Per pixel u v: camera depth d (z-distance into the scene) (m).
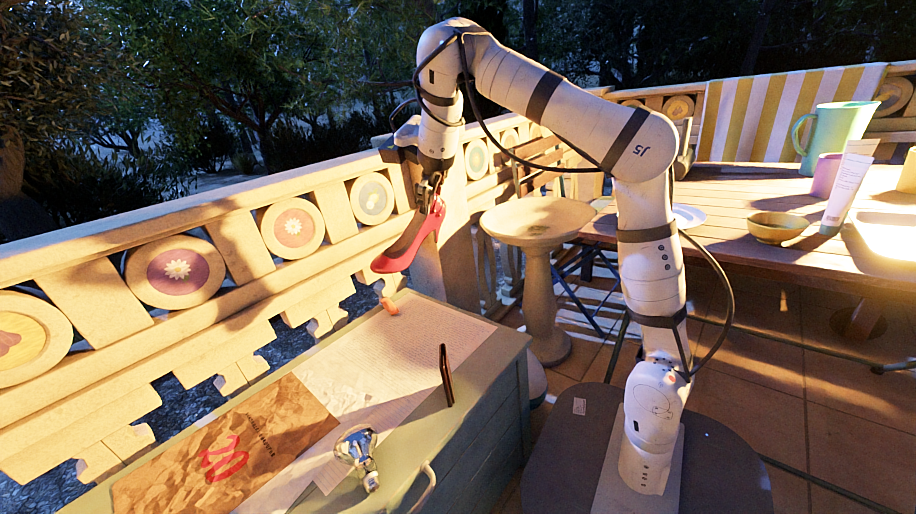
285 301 0.865
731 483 0.707
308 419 0.707
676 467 0.739
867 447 1.006
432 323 0.950
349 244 0.999
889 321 1.425
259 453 0.651
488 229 1.176
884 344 1.325
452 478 0.729
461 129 1.162
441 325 0.937
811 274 0.624
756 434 1.081
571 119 0.445
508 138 1.540
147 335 0.683
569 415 0.896
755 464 0.733
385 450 0.625
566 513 0.698
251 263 0.815
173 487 0.611
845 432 1.051
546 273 1.321
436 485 0.684
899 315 1.446
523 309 1.433
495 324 0.910
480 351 0.825
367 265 1.040
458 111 0.561
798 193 0.921
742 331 1.390
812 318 1.497
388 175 1.077
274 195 0.783
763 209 0.860
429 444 0.624
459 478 0.754
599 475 0.754
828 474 0.957
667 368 0.574
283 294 0.859
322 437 0.663
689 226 0.790
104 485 0.636
